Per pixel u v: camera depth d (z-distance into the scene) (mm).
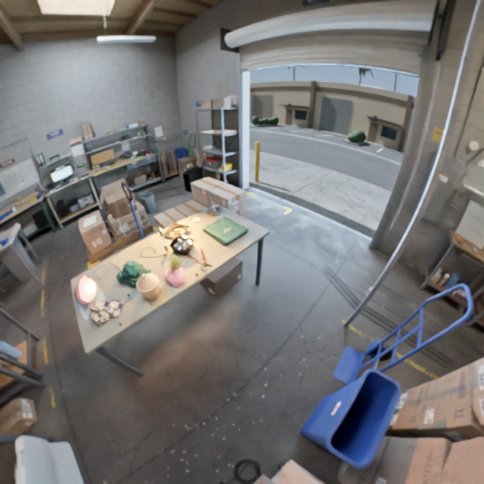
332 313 1833
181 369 1376
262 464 742
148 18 2161
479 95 746
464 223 1403
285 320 1804
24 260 1807
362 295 1987
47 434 571
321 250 2667
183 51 3367
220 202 2508
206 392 1227
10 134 1746
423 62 973
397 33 965
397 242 2336
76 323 1556
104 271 1255
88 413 850
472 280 1434
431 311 1626
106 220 3377
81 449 592
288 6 1524
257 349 1562
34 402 719
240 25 2172
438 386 636
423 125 1410
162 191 4421
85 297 953
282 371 1383
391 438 524
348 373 1287
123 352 1420
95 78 2613
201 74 3442
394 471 331
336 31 1394
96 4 1287
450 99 1005
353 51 1457
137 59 3034
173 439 865
